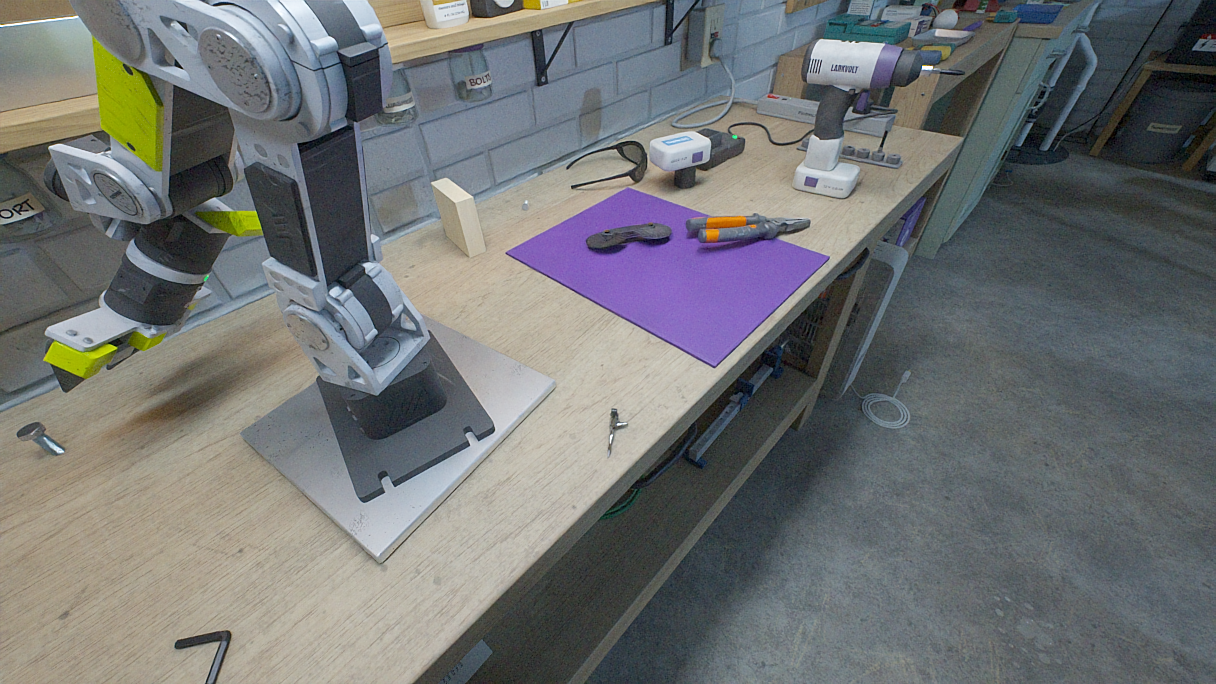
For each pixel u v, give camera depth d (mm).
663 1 1003
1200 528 1236
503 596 364
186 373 561
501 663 882
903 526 1276
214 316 657
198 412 514
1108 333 1766
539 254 706
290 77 236
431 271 695
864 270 1165
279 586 373
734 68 1284
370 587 368
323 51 232
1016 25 1569
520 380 507
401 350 440
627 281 642
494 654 893
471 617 348
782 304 594
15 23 392
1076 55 2962
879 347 1776
